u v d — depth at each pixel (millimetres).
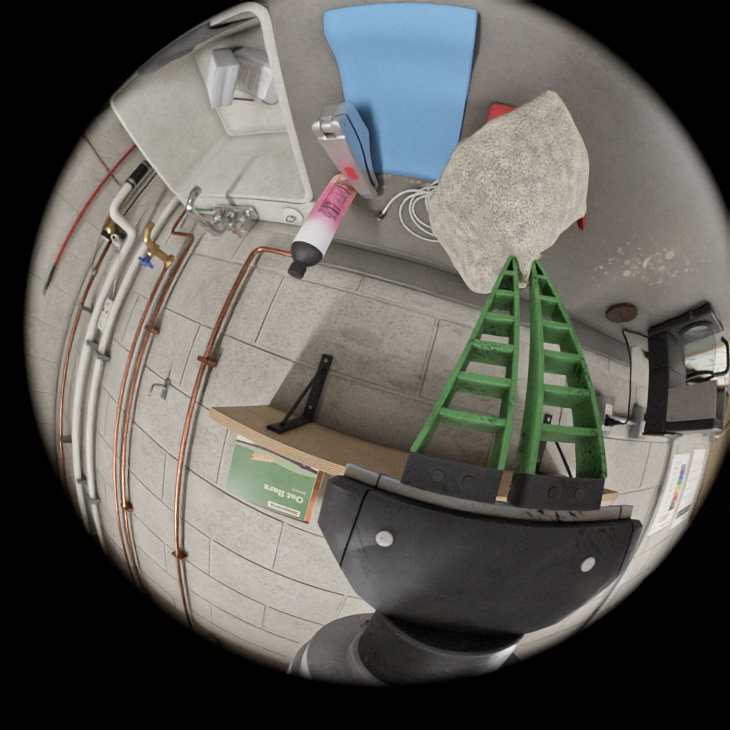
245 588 330
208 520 395
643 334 455
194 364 515
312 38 125
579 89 106
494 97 170
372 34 113
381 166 331
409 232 483
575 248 343
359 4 78
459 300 565
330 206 337
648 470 439
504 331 107
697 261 167
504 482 350
